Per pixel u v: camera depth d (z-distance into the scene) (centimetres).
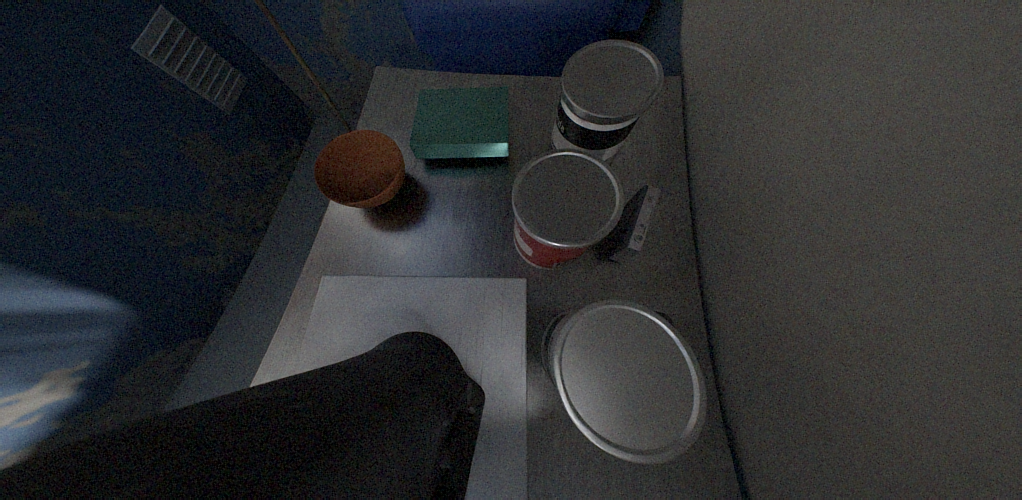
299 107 145.5
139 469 7.8
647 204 27.5
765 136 26.1
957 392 15.9
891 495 17.8
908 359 17.1
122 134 93.8
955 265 16.2
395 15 98.4
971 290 15.8
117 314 96.5
